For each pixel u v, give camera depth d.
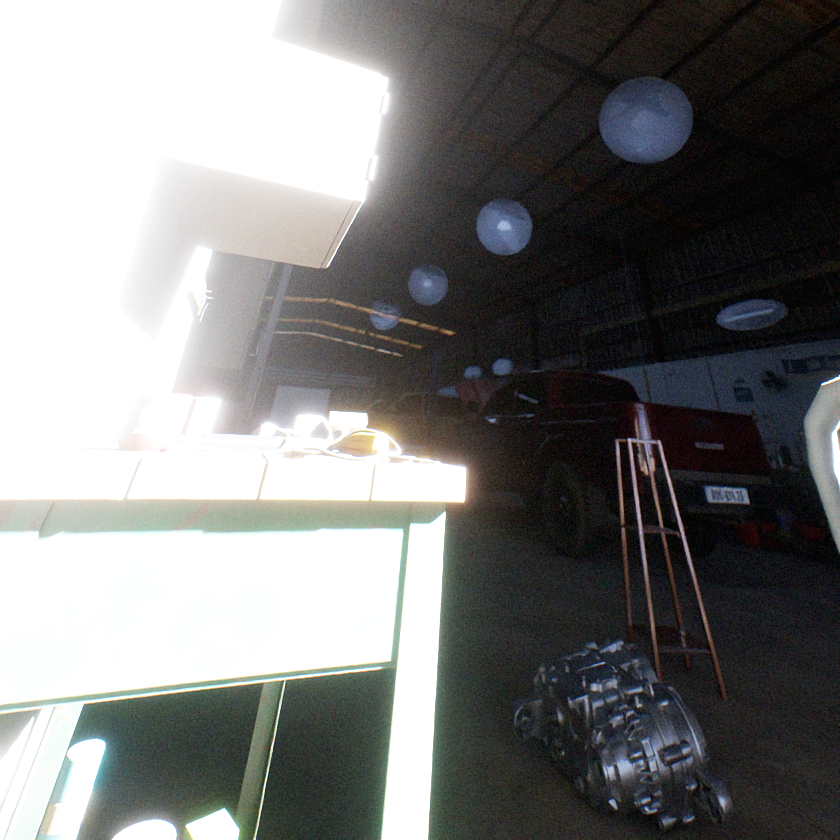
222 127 0.711
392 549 0.510
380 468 0.525
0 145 0.332
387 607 0.484
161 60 0.569
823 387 0.388
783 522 5.706
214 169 0.677
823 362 8.465
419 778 0.431
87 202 0.485
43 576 0.405
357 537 0.502
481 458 6.308
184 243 0.958
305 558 0.477
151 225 0.712
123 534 0.435
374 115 0.849
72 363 0.570
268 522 0.480
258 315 1.882
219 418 2.600
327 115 0.803
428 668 0.471
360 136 0.809
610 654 1.683
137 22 0.481
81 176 0.457
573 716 1.477
